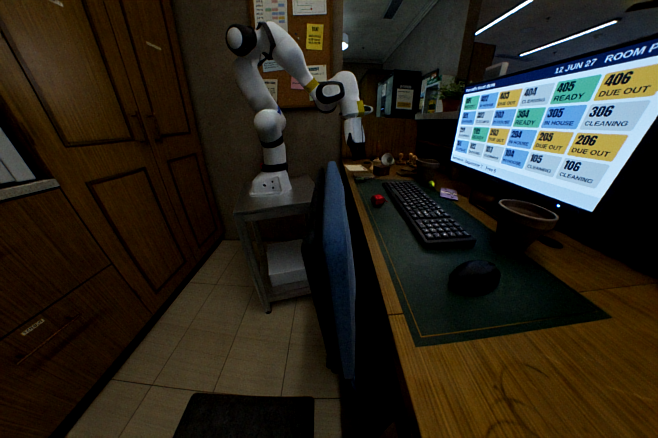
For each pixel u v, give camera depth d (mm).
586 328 201
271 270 1013
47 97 449
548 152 359
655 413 125
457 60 1875
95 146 594
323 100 663
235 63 642
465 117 631
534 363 173
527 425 130
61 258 494
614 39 2434
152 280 850
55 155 478
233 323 942
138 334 784
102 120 611
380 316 540
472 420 138
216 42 983
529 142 402
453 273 290
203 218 1320
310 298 1133
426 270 326
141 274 790
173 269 1001
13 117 388
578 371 161
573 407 136
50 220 470
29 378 396
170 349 779
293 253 1156
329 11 927
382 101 3474
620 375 153
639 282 263
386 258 361
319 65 1064
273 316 1003
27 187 416
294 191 908
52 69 452
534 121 384
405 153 1315
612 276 280
